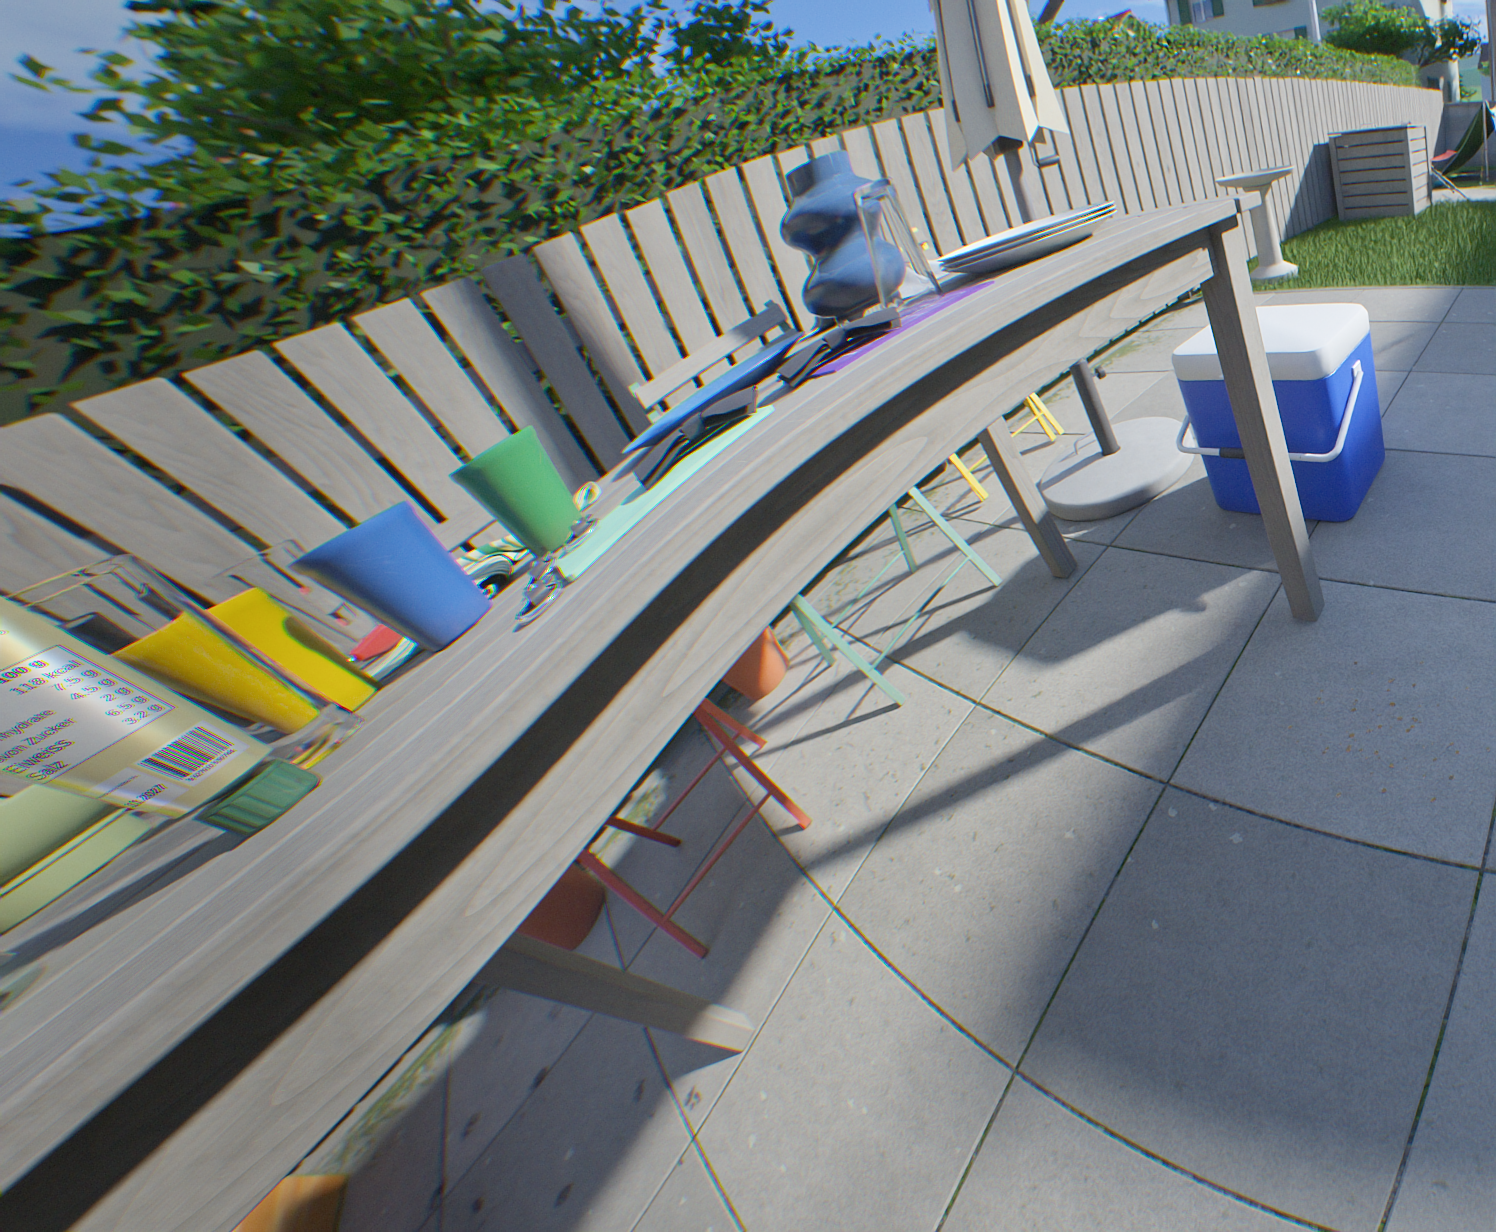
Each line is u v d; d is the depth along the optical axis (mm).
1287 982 594
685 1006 311
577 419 561
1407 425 1642
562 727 103
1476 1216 351
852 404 257
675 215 693
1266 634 1072
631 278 628
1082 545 1352
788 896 598
